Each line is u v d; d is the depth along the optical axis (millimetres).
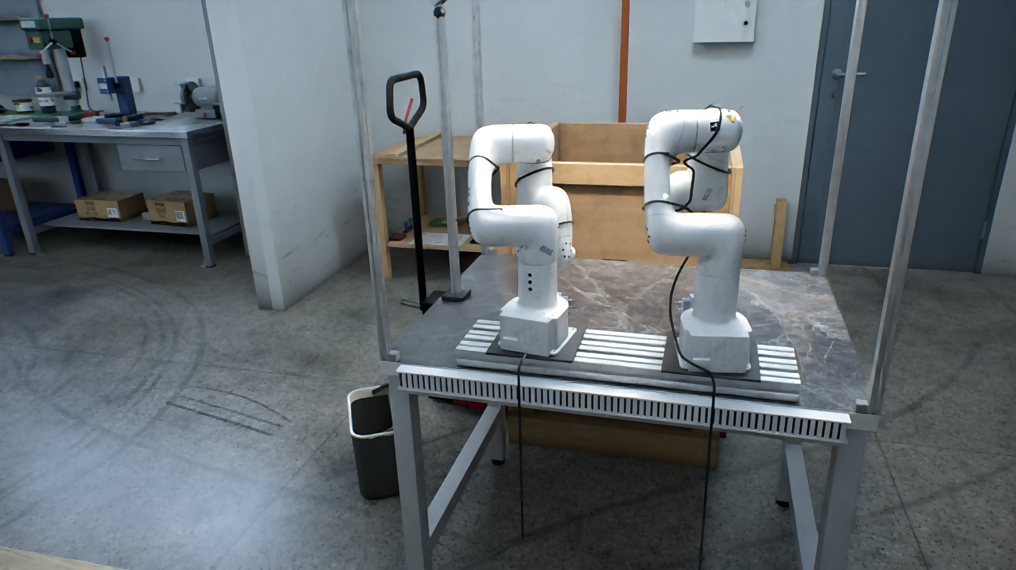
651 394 1350
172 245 4748
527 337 1400
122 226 4549
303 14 3638
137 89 4748
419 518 1649
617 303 1760
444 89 1633
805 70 3723
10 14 4777
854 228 3944
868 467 2304
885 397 2703
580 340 1464
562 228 1530
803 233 4022
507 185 2147
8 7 4761
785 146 3879
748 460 2352
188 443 2537
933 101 1066
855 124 3758
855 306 3506
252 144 3347
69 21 4500
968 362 2945
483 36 4080
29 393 2914
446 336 1608
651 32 3846
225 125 4202
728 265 1285
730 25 3669
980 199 3737
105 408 2784
